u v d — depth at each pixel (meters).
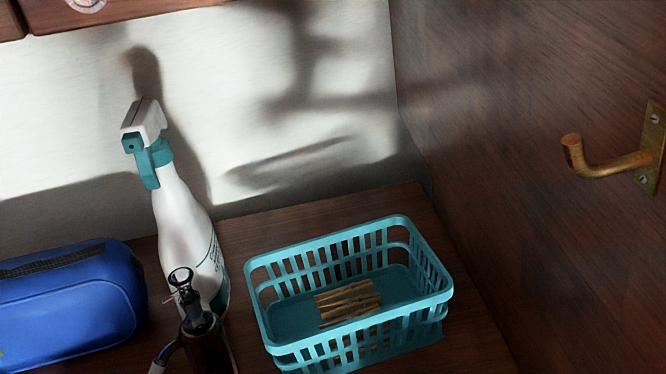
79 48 0.780
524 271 0.541
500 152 0.539
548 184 0.452
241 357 0.674
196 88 0.843
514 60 0.469
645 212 0.335
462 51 0.588
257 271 0.784
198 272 0.660
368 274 0.733
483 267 0.666
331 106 0.922
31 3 0.370
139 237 0.912
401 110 0.935
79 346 0.678
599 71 0.352
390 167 1.000
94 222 0.883
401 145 0.990
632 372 0.387
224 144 0.894
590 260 0.411
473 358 0.631
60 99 0.793
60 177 0.840
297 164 0.946
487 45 0.519
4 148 0.800
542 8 0.406
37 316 0.645
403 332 0.623
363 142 0.966
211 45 0.825
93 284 0.651
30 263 0.670
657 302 0.342
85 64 0.788
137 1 0.379
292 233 0.837
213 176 0.911
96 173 0.853
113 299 0.661
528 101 0.458
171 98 0.839
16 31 0.378
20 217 0.848
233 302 0.745
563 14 0.380
